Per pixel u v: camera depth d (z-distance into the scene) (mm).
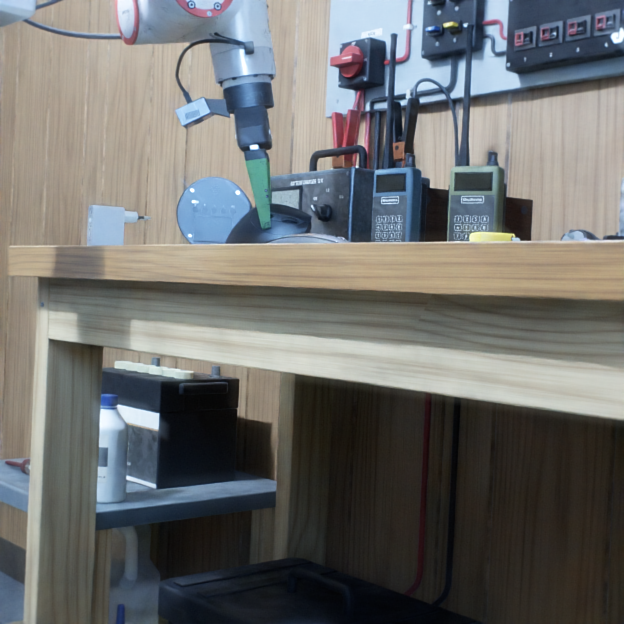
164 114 2240
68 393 1432
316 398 1733
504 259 761
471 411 1554
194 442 1801
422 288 823
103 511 1576
